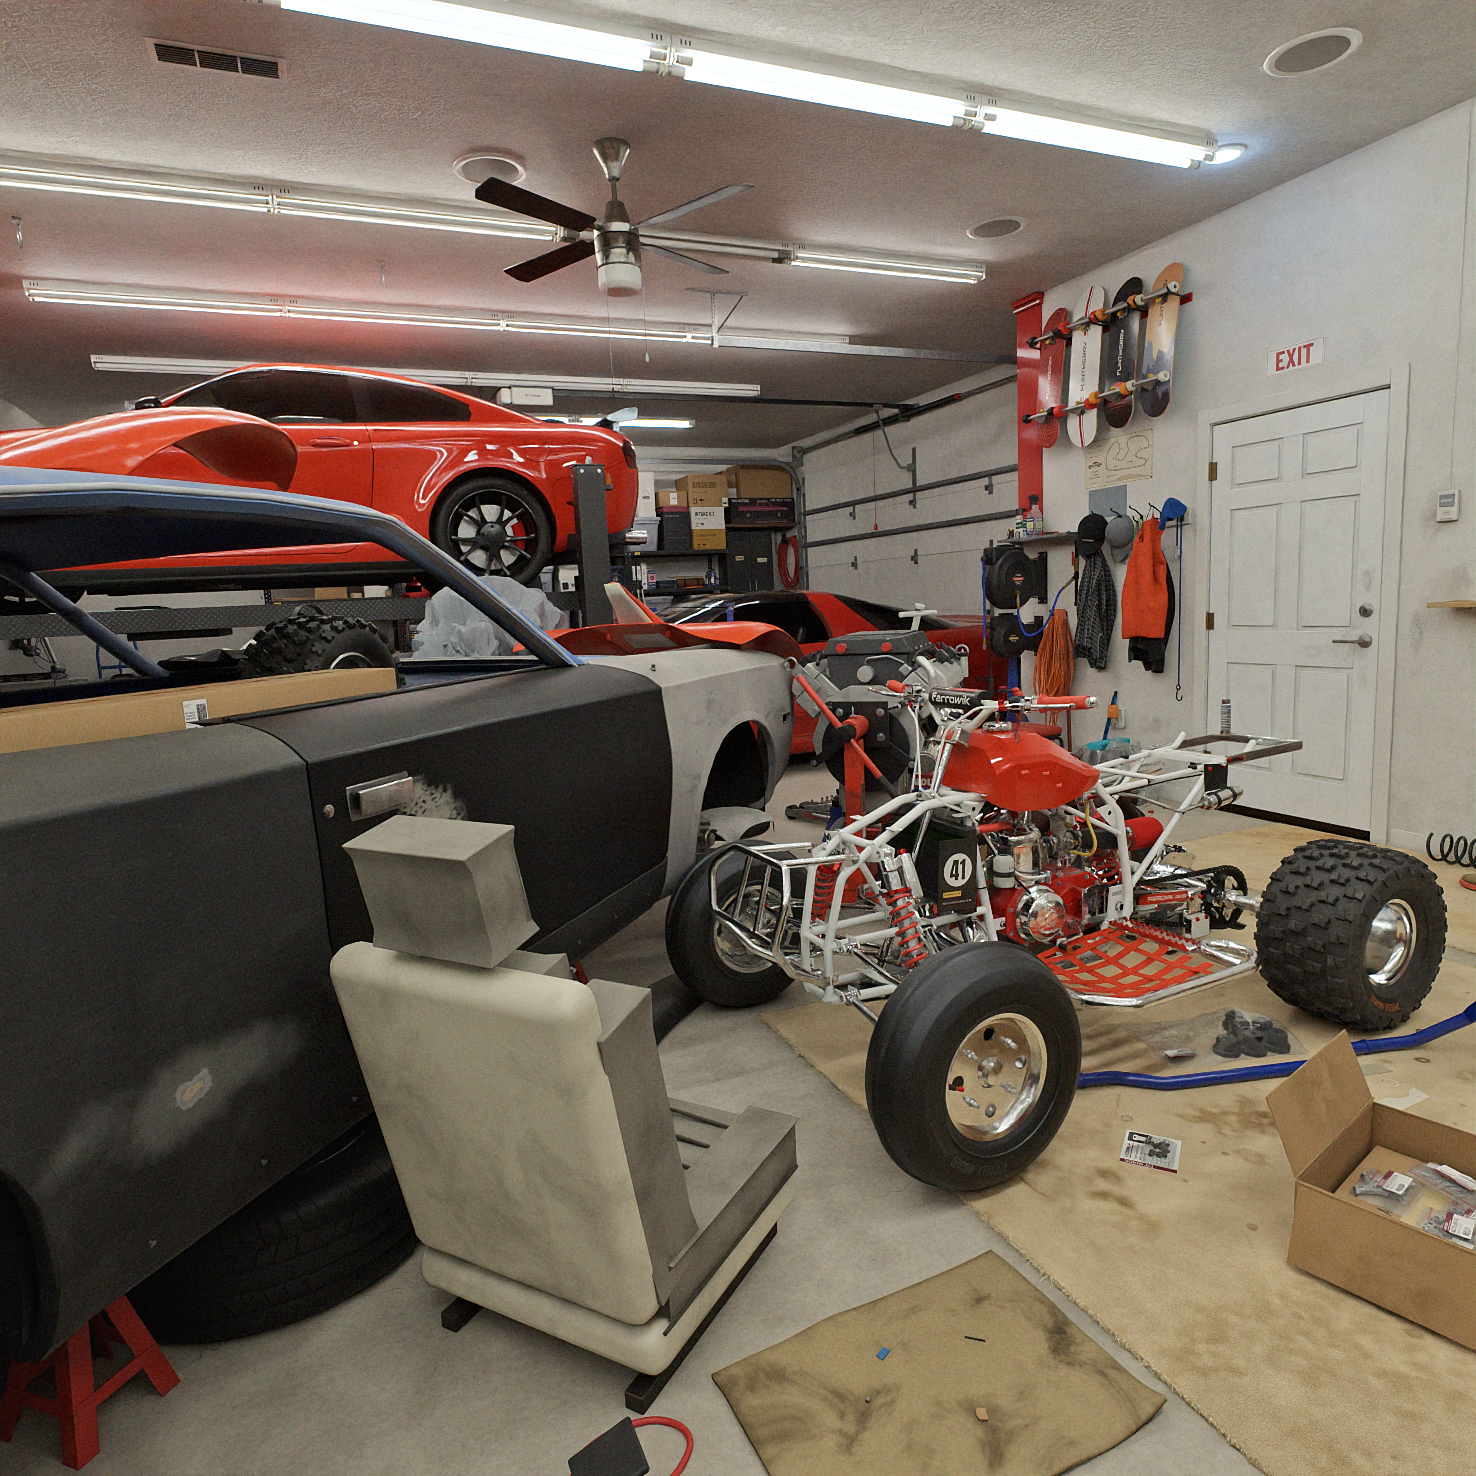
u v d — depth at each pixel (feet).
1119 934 8.691
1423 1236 5.245
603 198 14.027
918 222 15.549
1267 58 11.096
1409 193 13.098
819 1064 8.463
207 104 10.959
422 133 11.866
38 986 3.720
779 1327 5.467
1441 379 12.968
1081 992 7.380
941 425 28.543
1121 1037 8.681
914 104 11.273
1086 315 18.362
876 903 9.846
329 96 10.920
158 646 30.750
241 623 16.799
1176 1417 4.752
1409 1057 8.073
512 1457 4.715
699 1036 9.167
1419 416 13.270
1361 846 8.559
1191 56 10.990
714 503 35.789
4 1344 5.636
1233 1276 5.659
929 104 11.334
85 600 29.830
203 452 6.951
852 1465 4.549
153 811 4.219
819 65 10.720
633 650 13.518
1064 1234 6.097
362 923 5.435
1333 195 14.041
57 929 3.799
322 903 5.141
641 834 8.845
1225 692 16.609
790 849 8.105
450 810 6.161
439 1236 5.324
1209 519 16.530
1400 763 13.988
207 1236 5.409
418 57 10.243
